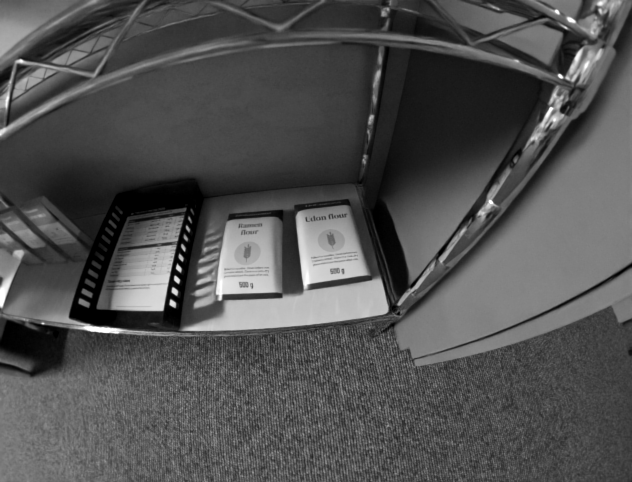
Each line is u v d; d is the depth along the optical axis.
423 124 0.358
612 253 0.097
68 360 0.479
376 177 0.627
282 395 0.510
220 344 0.580
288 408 0.491
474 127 0.239
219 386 0.513
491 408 0.457
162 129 0.416
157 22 0.250
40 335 0.502
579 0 0.068
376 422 0.468
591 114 0.099
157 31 0.262
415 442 0.430
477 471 0.358
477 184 0.253
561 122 0.088
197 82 0.356
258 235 0.437
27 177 0.383
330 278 0.403
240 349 0.576
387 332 0.608
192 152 0.480
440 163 0.329
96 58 0.256
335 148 0.534
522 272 0.192
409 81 0.372
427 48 0.064
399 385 0.522
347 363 0.561
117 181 0.494
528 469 0.326
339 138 0.512
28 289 0.374
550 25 0.072
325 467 0.403
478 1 0.098
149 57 0.055
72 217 0.554
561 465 0.300
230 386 0.515
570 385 0.444
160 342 0.567
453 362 0.547
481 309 0.258
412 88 0.368
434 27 0.256
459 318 0.307
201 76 0.349
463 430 0.433
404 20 0.306
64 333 0.529
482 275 0.257
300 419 0.475
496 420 0.434
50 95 0.265
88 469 0.293
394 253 0.572
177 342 0.573
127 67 0.054
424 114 0.348
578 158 0.119
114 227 0.507
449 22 0.057
